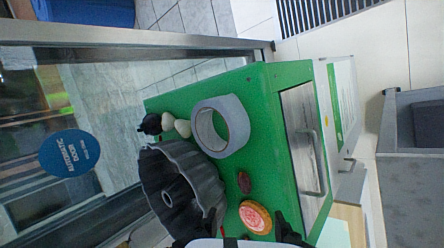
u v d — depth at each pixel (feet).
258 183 1.164
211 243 0.478
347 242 2.923
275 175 1.062
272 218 1.171
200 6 5.319
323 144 1.682
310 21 3.662
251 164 1.157
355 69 3.279
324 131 1.726
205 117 1.216
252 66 0.963
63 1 5.769
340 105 2.261
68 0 5.844
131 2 7.268
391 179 1.112
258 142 1.074
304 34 3.807
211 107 1.033
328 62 1.968
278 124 1.077
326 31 3.551
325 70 1.866
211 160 1.409
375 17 3.064
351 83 2.900
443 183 0.971
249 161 1.161
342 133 2.255
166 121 1.461
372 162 3.666
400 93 2.639
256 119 1.038
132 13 7.429
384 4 2.956
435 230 1.046
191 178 1.097
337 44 3.497
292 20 3.869
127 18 7.408
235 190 1.327
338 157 2.054
